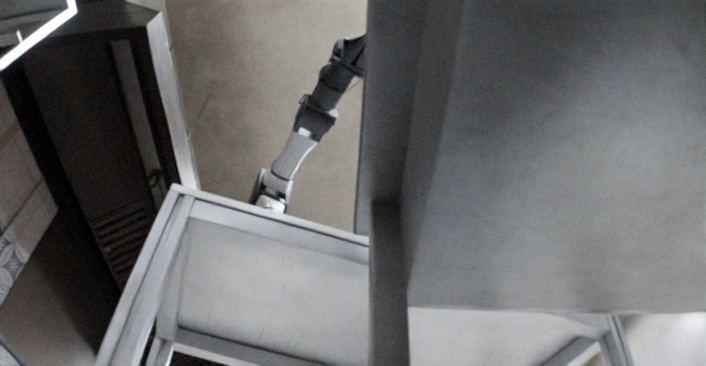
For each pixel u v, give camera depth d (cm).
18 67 178.1
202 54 302.7
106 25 152.8
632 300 44.6
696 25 22.5
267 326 84.9
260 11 276.0
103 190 236.7
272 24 281.6
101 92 203.6
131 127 226.7
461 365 87.6
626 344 66.3
